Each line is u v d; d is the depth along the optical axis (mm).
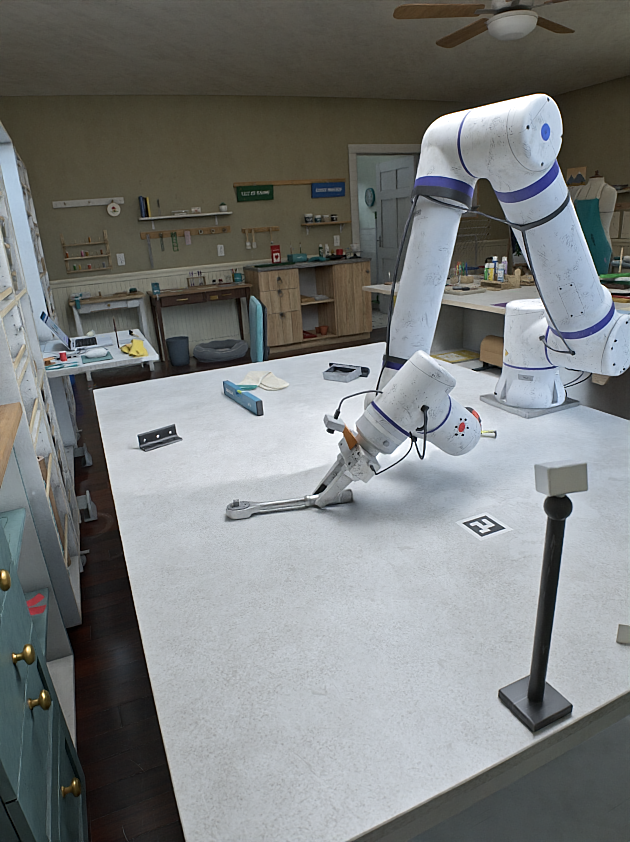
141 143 5196
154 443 1486
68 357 2568
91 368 2405
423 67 4826
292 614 802
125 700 1571
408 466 1257
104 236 5300
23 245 2906
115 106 5014
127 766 1365
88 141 5014
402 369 1027
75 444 3329
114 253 5396
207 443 1478
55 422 2355
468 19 3661
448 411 1050
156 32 3523
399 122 6152
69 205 5099
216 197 5621
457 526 1000
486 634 735
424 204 1137
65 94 4808
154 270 5575
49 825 842
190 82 4804
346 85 5320
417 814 524
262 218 5872
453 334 3408
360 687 665
